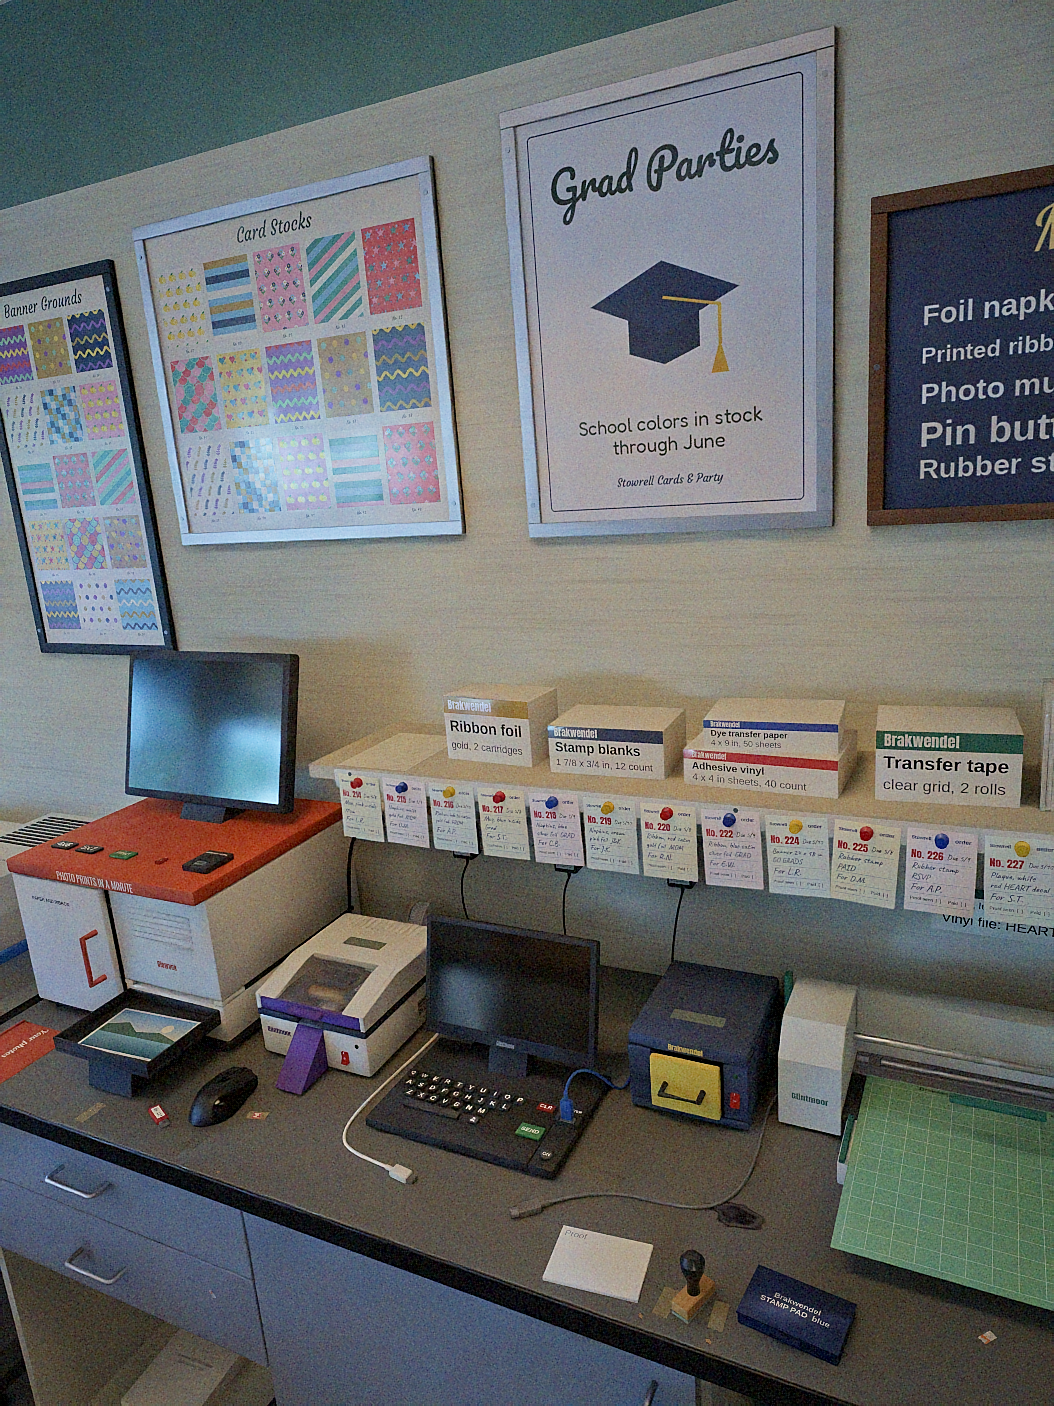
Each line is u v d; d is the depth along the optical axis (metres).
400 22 1.398
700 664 1.444
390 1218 1.131
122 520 1.886
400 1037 1.449
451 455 1.524
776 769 1.219
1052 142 1.098
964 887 1.105
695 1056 1.225
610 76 1.290
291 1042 1.409
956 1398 0.870
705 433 1.345
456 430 1.521
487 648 1.601
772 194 1.231
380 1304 1.178
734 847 1.220
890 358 1.213
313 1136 1.282
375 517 1.624
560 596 1.518
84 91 1.676
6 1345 2.049
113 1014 1.502
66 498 1.940
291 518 1.702
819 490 1.292
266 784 1.612
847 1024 1.210
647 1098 1.276
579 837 1.318
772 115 1.209
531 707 1.391
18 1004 1.767
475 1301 1.101
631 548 1.445
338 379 1.587
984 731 1.120
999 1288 0.936
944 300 1.171
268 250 1.584
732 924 1.530
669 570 1.428
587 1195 1.139
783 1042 1.216
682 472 1.374
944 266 1.162
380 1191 1.174
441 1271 1.069
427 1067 1.384
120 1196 1.375
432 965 1.393
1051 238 1.109
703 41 1.230
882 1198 1.057
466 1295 1.105
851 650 1.341
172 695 1.710
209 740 1.670
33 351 1.877
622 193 1.313
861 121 1.175
